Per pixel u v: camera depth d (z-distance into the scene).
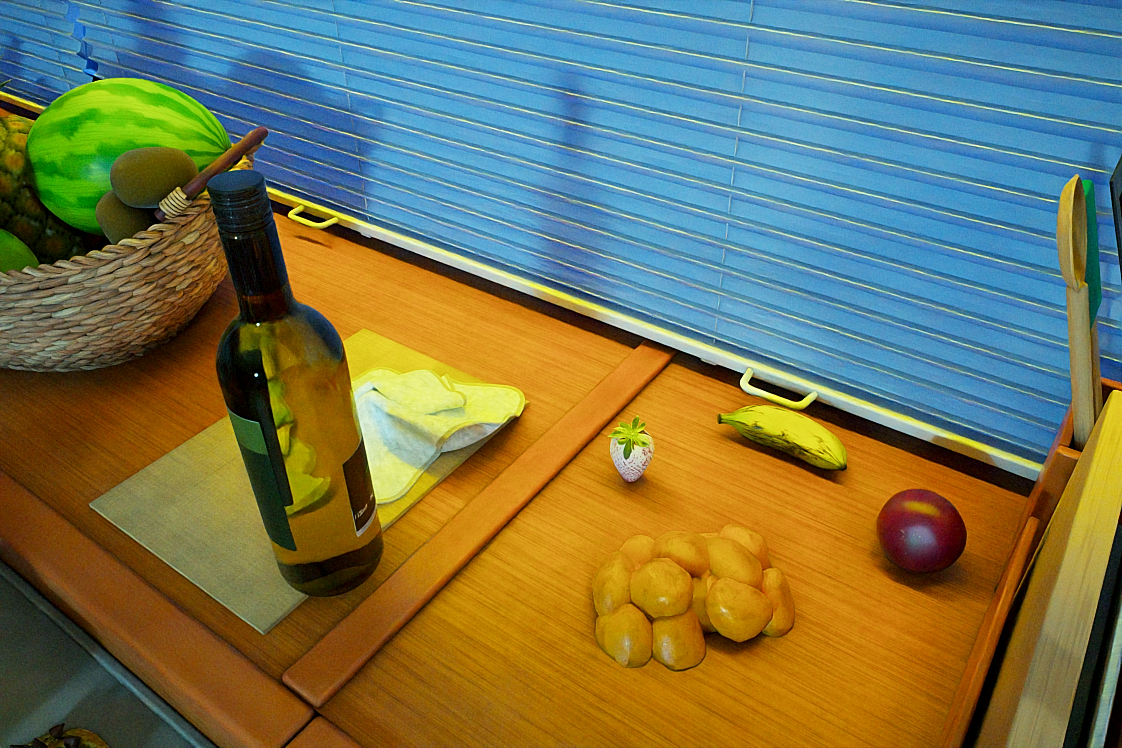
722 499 0.669
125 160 0.689
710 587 0.560
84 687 0.638
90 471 0.705
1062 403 0.618
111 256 0.693
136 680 0.630
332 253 0.997
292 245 1.014
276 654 0.561
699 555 0.572
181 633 0.568
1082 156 0.538
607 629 0.558
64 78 1.247
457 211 0.909
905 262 0.640
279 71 0.951
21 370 0.820
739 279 0.742
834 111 0.614
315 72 0.927
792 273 0.707
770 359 0.765
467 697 0.534
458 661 0.555
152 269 0.723
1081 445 0.522
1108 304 0.576
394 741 0.512
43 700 0.630
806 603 0.588
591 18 0.697
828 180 0.642
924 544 0.579
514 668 0.550
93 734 0.601
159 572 0.618
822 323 0.705
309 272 0.962
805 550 0.626
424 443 0.703
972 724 0.466
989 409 0.658
